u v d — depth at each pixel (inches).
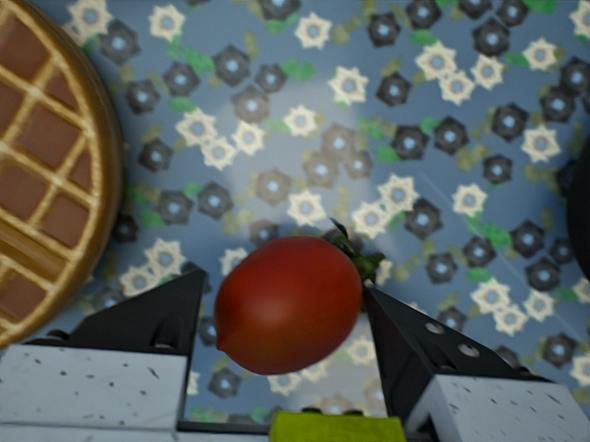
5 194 6.98
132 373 4.02
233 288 6.44
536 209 8.63
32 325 7.15
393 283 8.73
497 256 8.71
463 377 4.77
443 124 8.44
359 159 8.48
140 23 8.16
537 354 8.93
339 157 8.47
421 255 8.68
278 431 3.38
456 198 8.59
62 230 7.05
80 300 8.65
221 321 6.40
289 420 3.47
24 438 3.34
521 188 8.59
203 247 8.59
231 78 8.29
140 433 3.55
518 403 4.63
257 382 8.88
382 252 8.67
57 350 4.06
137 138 8.37
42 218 6.98
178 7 8.15
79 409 3.65
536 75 8.38
